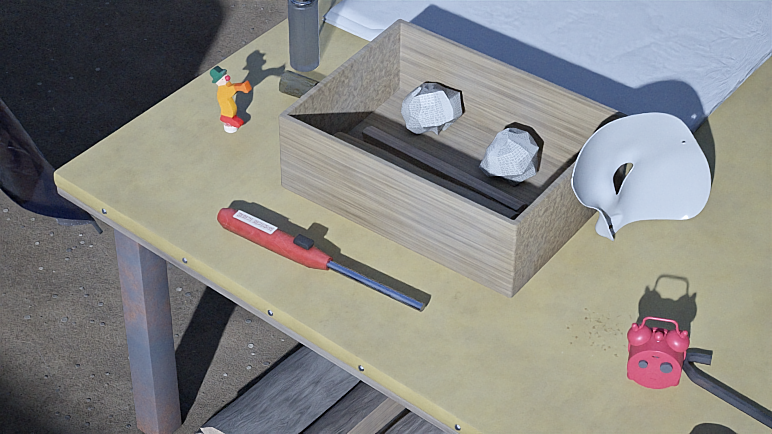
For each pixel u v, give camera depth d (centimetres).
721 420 184.1
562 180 195.2
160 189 209.4
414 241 200.7
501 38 229.3
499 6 234.3
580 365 189.5
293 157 205.4
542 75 223.9
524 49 227.7
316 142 201.6
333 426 226.0
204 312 255.9
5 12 307.0
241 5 308.8
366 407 228.1
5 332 252.5
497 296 196.9
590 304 196.0
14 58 298.1
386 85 218.7
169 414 236.6
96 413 242.1
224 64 226.5
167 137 216.2
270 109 220.0
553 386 187.4
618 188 208.9
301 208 207.1
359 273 196.8
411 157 209.4
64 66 296.7
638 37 229.5
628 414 184.6
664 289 197.7
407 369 189.0
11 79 294.2
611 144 199.3
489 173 207.6
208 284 202.3
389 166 196.8
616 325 193.6
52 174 235.4
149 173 211.4
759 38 229.6
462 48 212.1
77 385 245.7
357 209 203.6
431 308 195.5
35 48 300.2
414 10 233.6
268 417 229.6
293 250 199.1
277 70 225.6
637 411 184.9
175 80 294.0
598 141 197.7
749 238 203.7
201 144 215.2
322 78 224.5
